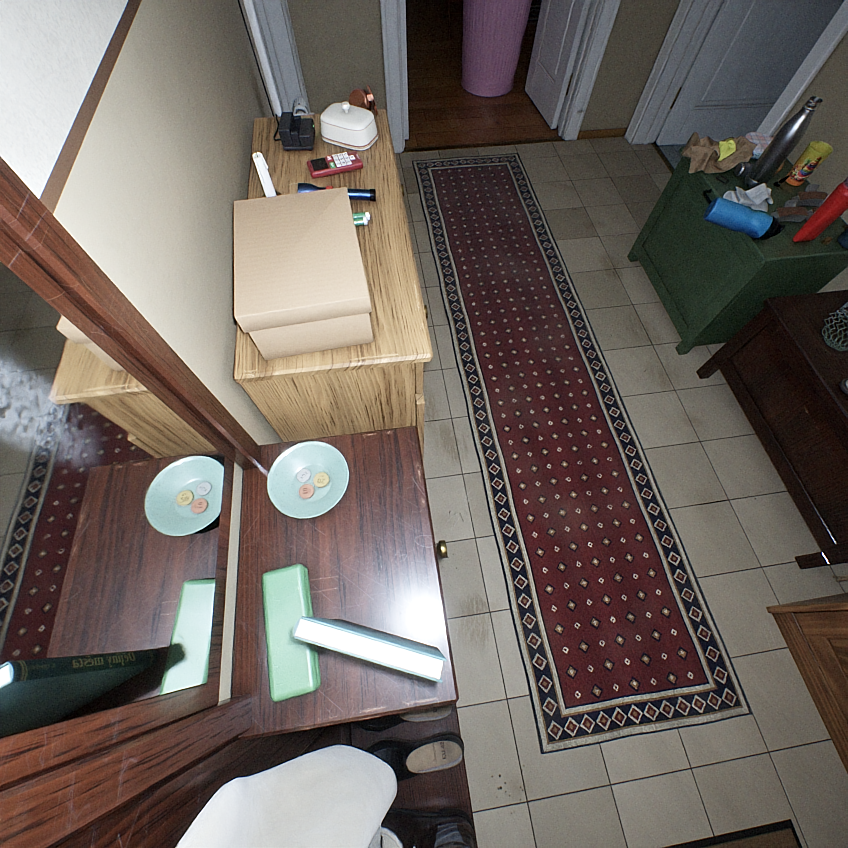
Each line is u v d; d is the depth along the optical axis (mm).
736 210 1354
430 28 3363
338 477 646
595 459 1628
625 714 1243
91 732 284
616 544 1479
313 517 634
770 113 1705
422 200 2337
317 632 371
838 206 1265
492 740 1221
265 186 768
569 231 2248
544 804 1155
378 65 2162
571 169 2505
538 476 1594
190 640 416
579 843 1118
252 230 667
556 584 1415
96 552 306
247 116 1039
